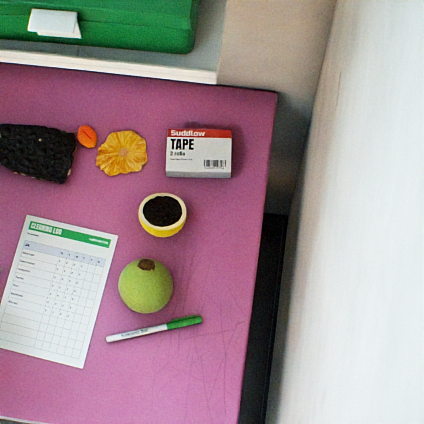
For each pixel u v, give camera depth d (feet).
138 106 5.033
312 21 4.332
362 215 2.091
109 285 4.754
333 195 2.989
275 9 4.270
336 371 2.227
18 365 4.630
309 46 4.565
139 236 4.829
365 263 1.928
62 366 4.633
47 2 3.128
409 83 1.599
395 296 1.479
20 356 4.643
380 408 1.479
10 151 4.877
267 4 4.237
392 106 1.792
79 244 4.806
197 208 4.877
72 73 5.084
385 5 2.105
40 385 4.604
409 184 1.475
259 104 5.047
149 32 3.249
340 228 2.600
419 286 1.279
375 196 1.896
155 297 4.498
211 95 5.058
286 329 5.108
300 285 4.265
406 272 1.402
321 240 3.281
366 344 1.752
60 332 4.675
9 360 4.636
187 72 3.351
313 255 3.614
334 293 2.538
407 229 1.442
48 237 4.814
